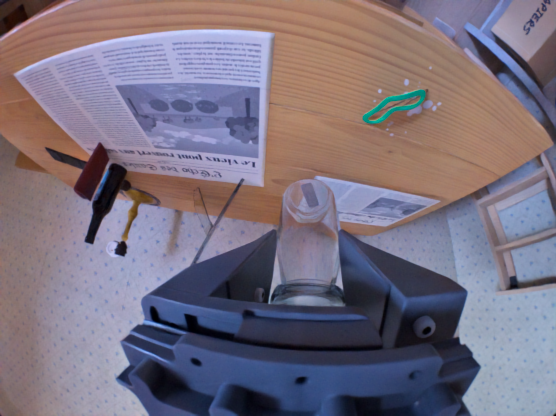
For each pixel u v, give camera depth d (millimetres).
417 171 350
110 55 172
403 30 136
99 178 386
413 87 193
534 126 166
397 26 135
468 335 652
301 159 367
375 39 153
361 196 466
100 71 191
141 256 681
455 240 914
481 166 292
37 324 436
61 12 99
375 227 720
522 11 214
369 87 207
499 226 598
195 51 183
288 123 284
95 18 124
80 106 247
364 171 378
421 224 947
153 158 405
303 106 251
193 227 767
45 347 406
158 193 611
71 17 111
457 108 199
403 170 355
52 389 324
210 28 159
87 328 512
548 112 244
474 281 728
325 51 176
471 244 800
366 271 64
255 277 78
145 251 692
